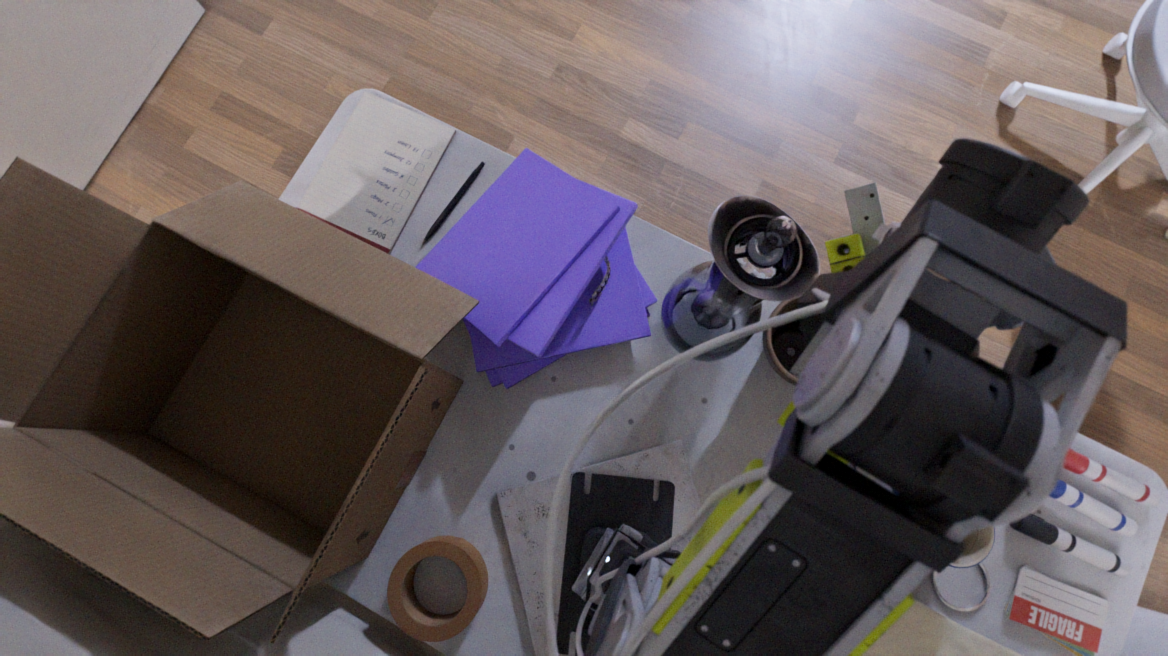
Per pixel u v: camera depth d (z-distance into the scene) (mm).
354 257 702
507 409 800
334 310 630
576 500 757
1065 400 217
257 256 655
